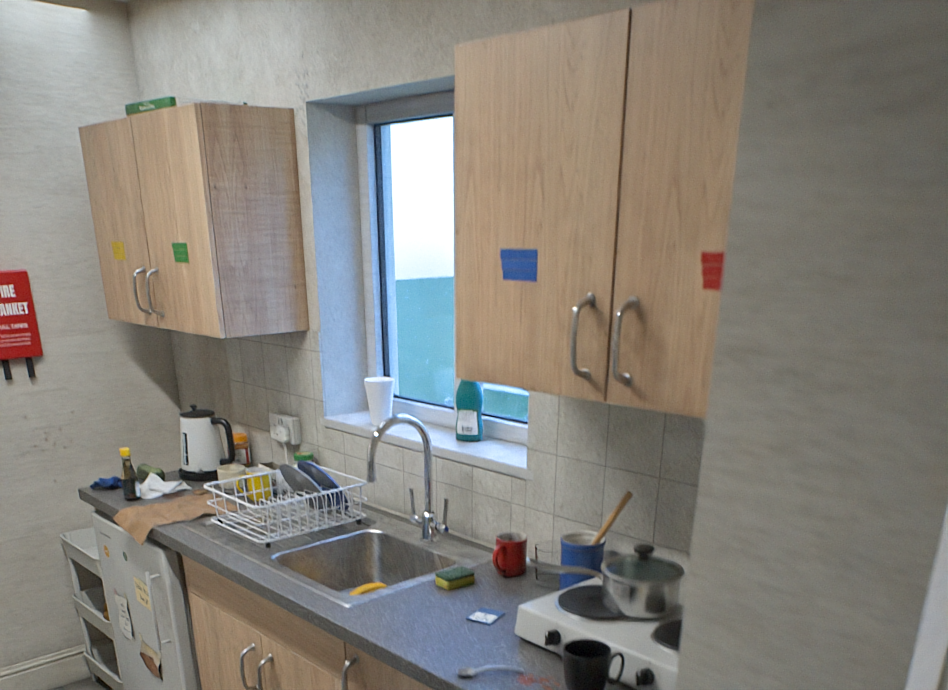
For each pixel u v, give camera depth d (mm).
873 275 934
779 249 1000
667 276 1471
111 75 3134
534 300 1697
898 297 922
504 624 1970
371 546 2600
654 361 1535
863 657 1062
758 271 1026
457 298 1850
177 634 2779
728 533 1152
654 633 1716
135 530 2693
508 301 1747
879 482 990
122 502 2880
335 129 2606
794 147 957
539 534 2289
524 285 1705
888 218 908
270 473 2861
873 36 877
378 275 2793
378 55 2256
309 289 2760
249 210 2577
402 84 2227
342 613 2040
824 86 919
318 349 2799
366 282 2809
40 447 3363
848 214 935
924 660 1044
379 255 2770
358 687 2078
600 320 1596
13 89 2963
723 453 1125
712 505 1158
